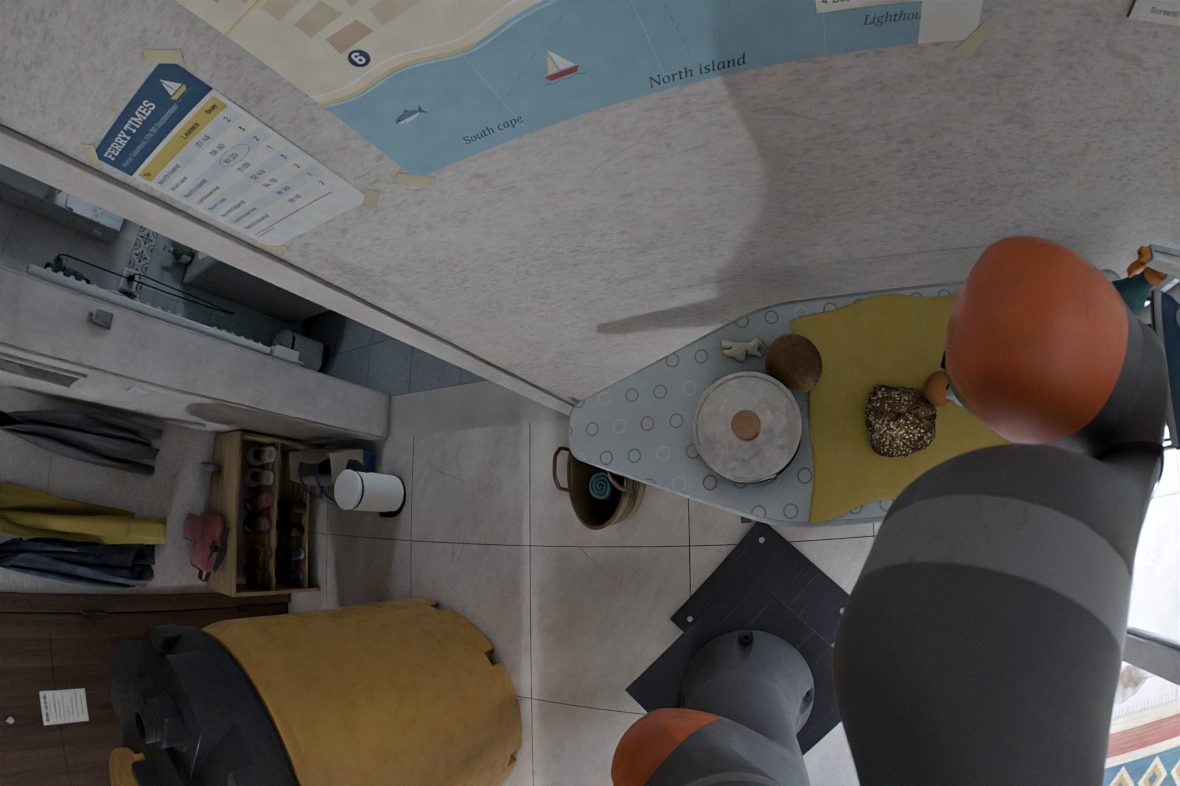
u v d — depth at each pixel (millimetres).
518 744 1658
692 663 797
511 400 1982
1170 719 651
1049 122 319
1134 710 747
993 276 207
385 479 2065
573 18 319
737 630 797
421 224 613
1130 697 769
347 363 2488
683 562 1570
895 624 150
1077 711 89
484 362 1167
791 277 749
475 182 534
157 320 1277
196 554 1809
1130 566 110
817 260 688
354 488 1905
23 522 1175
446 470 2060
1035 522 129
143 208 471
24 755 950
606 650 1619
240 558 2163
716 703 605
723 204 570
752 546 1471
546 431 1886
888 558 175
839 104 383
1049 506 129
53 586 1284
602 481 1491
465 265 728
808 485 691
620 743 478
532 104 416
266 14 276
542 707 1673
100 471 1561
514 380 1308
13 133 284
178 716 797
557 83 390
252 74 334
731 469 666
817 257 680
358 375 2427
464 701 1479
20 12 173
